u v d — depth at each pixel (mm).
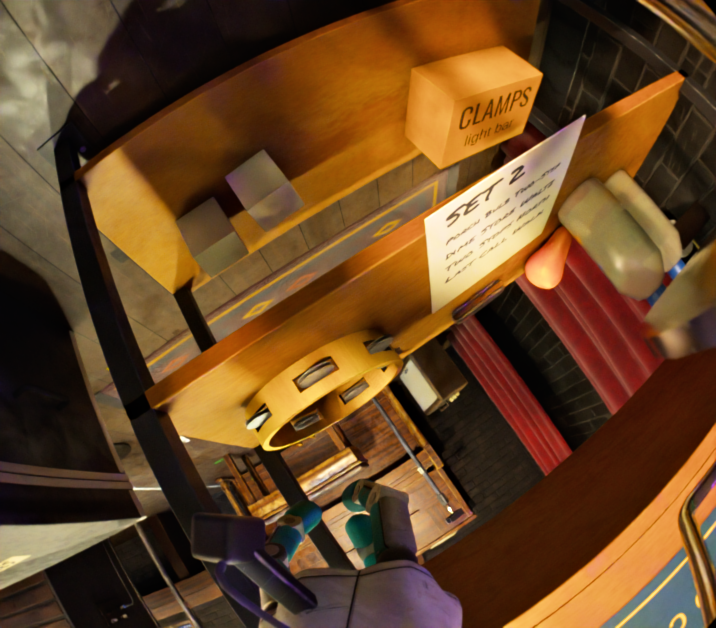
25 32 338
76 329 890
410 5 522
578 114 1008
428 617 139
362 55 576
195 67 563
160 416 364
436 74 641
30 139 477
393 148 825
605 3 638
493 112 690
